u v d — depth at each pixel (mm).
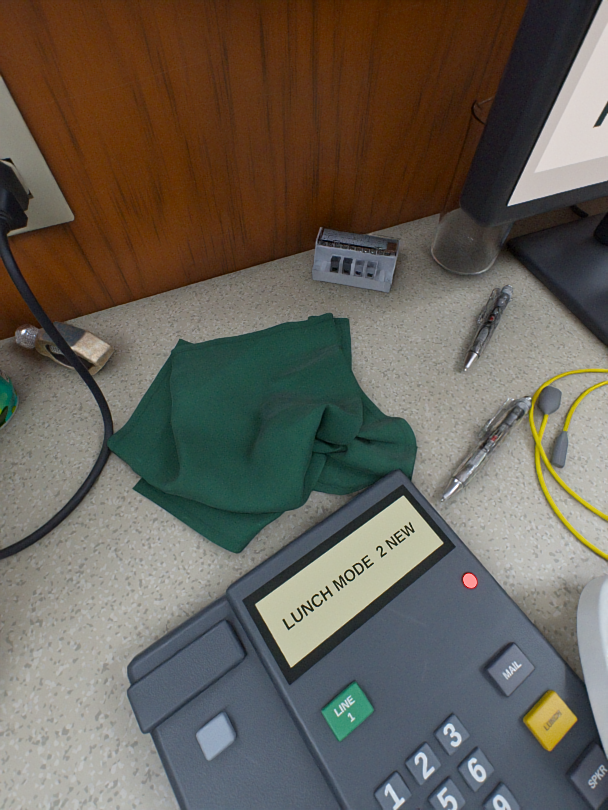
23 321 362
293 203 384
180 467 280
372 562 232
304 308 391
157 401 332
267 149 333
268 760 194
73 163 282
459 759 187
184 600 257
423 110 364
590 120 225
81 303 373
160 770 213
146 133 287
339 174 381
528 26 196
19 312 353
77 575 263
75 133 269
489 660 208
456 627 216
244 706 205
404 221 466
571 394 345
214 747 191
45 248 320
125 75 256
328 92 317
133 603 255
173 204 336
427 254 437
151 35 246
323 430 291
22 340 335
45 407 329
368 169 390
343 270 393
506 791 180
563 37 185
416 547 236
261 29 267
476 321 387
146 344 365
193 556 271
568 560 273
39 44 229
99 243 335
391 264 392
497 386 348
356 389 327
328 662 207
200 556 271
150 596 257
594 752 186
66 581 261
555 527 285
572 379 353
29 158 265
